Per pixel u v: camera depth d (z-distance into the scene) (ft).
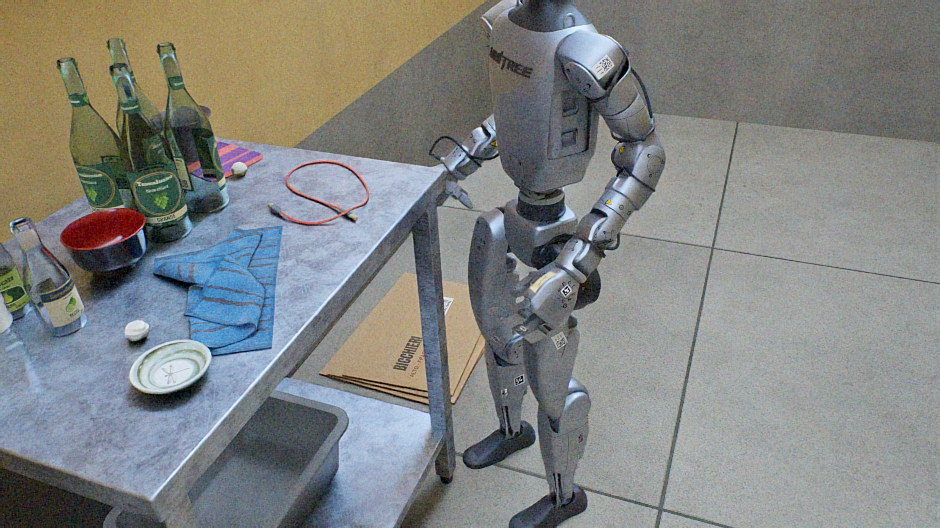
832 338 7.304
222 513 5.019
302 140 6.640
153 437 2.752
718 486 5.870
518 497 5.852
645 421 6.477
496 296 5.168
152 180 3.696
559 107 3.912
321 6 6.565
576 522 5.639
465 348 7.262
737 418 6.467
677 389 6.792
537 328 3.997
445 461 5.804
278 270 3.655
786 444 6.202
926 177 9.979
